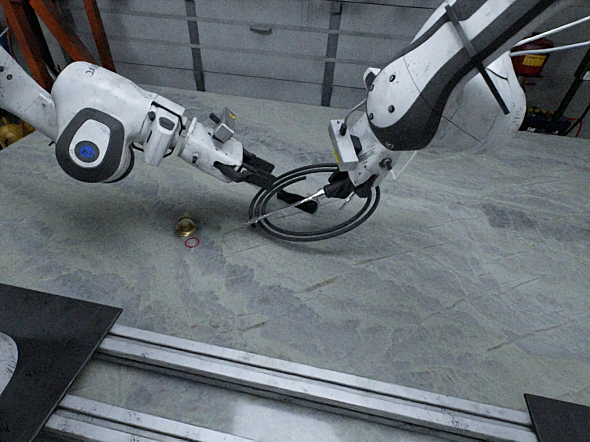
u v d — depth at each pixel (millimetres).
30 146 963
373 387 453
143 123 522
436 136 335
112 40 2567
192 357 473
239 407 463
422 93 304
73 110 489
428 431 441
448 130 333
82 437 394
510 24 246
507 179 953
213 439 397
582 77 1544
